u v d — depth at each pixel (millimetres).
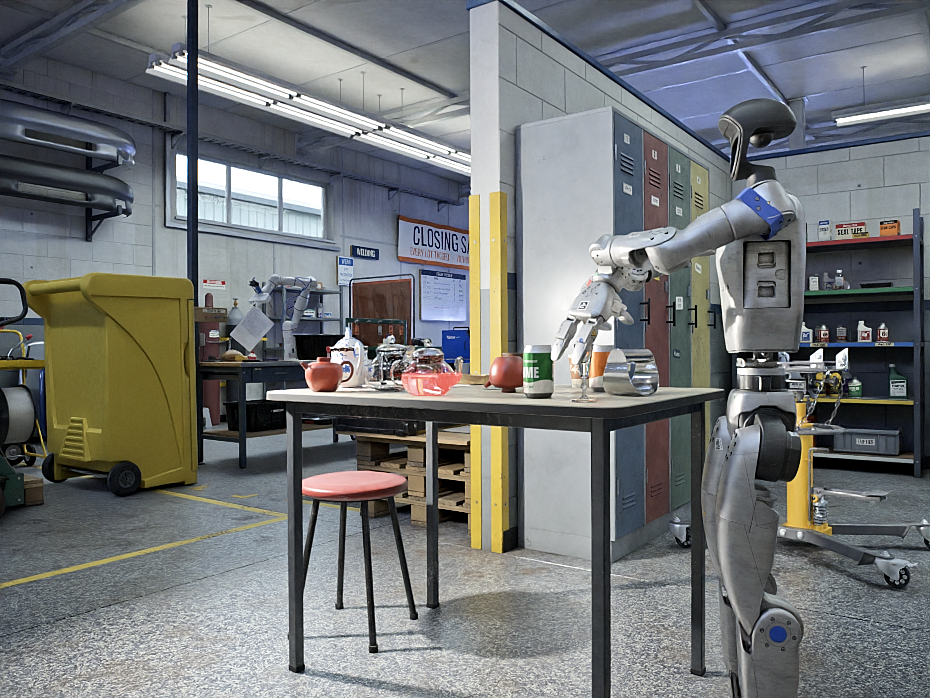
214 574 2755
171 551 3072
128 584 2635
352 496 2054
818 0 5947
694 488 1880
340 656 2012
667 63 6682
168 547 3134
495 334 3039
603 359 1783
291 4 5992
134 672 1908
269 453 6000
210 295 8270
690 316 3596
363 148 10349
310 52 6976
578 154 2945
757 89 8033
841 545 2758
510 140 3099
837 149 5315
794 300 1296
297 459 1915
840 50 6950
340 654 2026
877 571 2729
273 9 6077
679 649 2043
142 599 2475
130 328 4287
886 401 4785
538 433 3059
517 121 3147
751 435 1262
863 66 7351
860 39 6705
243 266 8881
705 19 6307
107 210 7031
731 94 8195
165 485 4585
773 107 1346
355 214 10456
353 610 2371
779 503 3948
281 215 9526
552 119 3013
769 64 7317
